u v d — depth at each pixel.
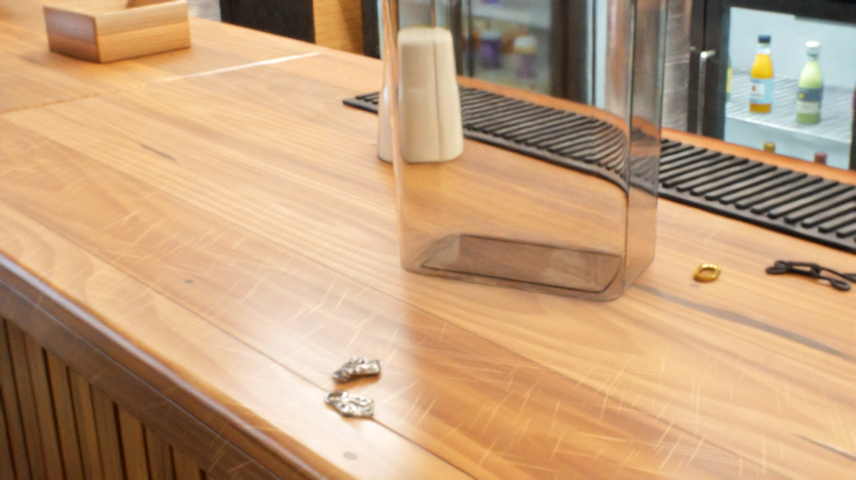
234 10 4.494
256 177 0.881
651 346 0.599
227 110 1.068
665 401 0.546
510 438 0.520
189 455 0.602
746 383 0.559
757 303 0.642
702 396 0.549
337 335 0.624
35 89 1.171
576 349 0.598
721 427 0.522
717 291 0.659
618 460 0.500
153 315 0.656
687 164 0.856
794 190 0.797
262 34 1.391
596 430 0.524
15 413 1.940
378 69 1.200
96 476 1.717
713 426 0.524
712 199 0.785
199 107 1.082
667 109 1.145
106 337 0.648
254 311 0.656
